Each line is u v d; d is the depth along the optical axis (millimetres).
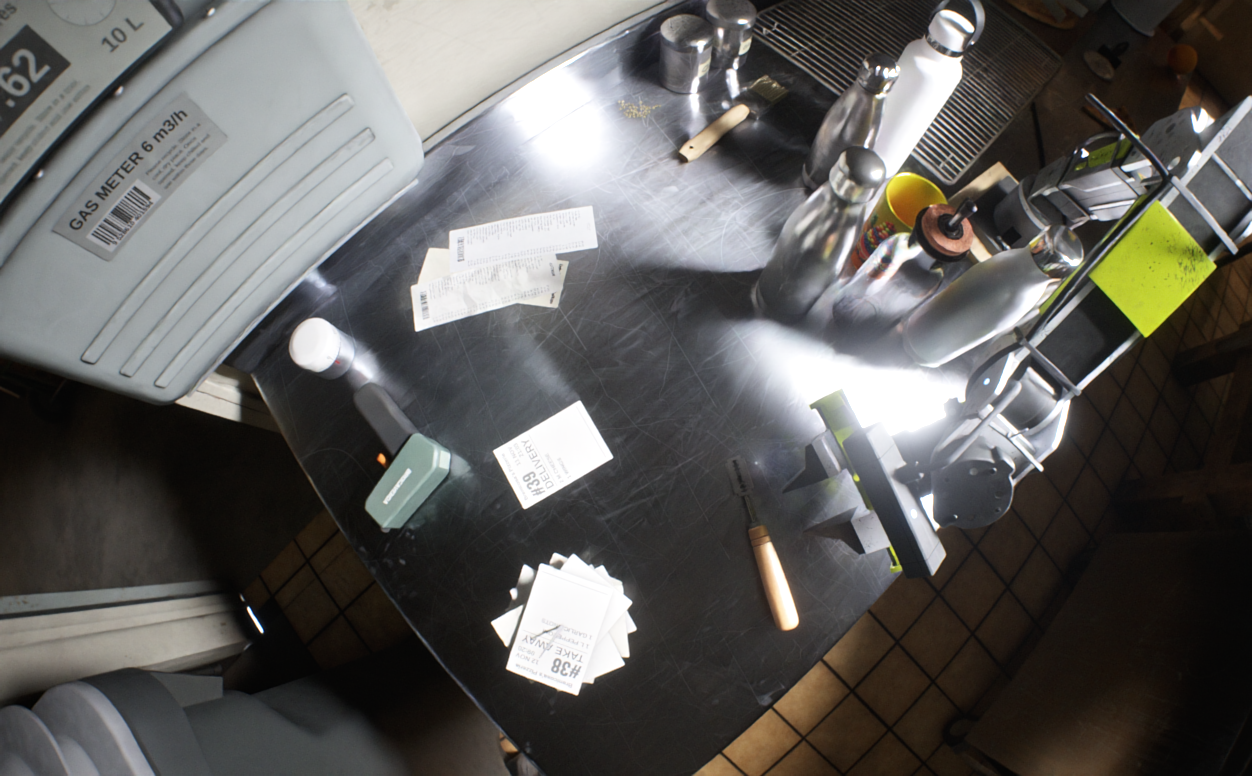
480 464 525
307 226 282
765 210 600
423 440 489
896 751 1223
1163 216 219
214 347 287
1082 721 799
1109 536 1185
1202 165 190
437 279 571
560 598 442
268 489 1360
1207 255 211
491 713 466
